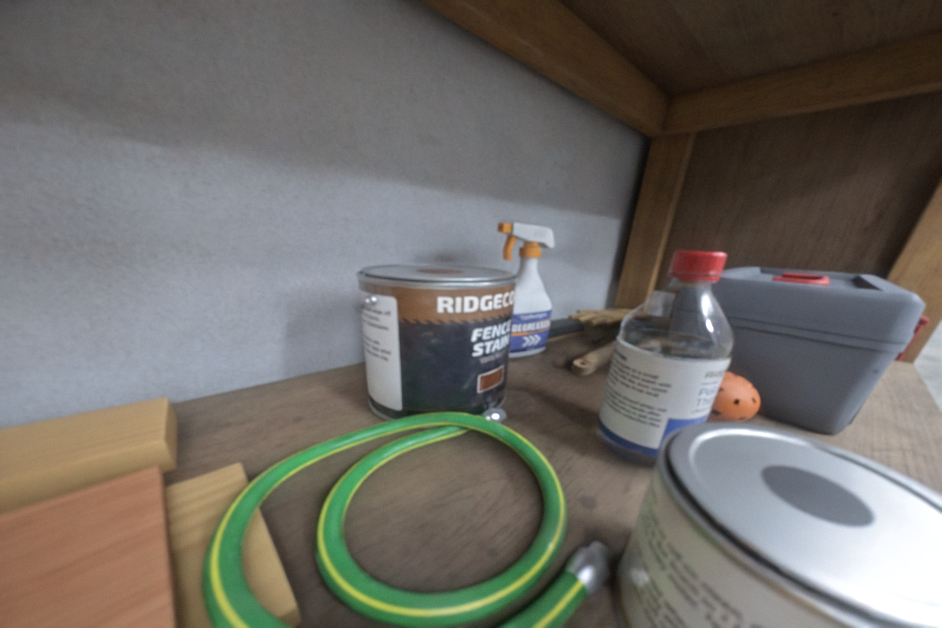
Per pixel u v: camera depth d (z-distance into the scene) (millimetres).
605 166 780
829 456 150
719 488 127
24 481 203
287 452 279
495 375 337
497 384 347
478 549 200
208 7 295
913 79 507
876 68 529
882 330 295
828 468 142
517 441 281
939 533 111
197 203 333
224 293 373
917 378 524
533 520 223
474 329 294
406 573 184
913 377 528
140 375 348
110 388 336
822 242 671
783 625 95
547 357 538
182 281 346
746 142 719
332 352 482
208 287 362
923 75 500
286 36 336
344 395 380
